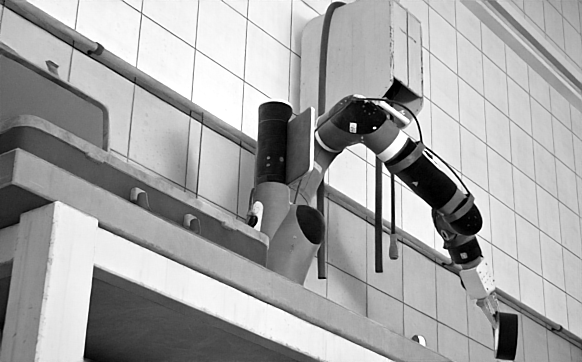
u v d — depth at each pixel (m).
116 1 2.784
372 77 3.129
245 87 3.129
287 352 1.962
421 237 3.717
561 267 4.570
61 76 2.569
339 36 3.267
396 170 2.861
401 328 3.479
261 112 2.658
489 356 3.893
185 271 1.766
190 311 1.783
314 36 3.333
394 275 3.522
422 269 3.671
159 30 2.889
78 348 1.526
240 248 1.996
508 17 4.639
